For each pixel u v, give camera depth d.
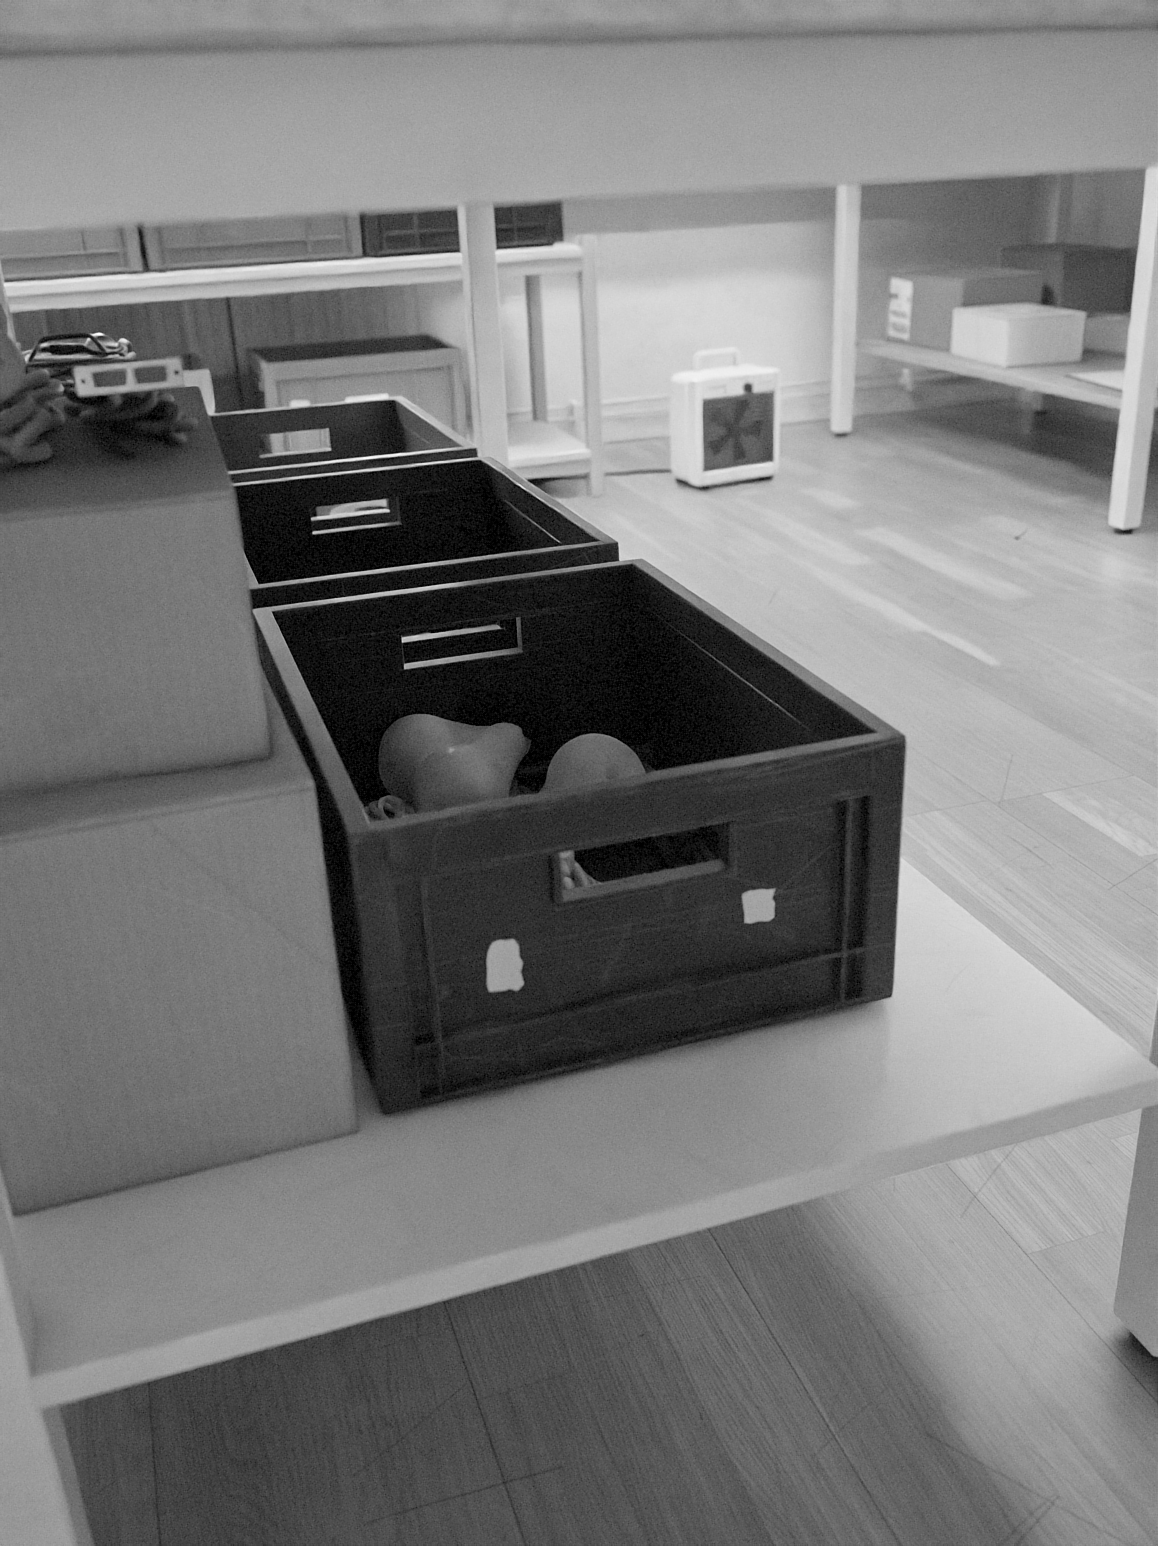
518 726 1.106
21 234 2.562
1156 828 1.499
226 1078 0.698
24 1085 0.663
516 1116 0.744
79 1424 0.846
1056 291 3.244
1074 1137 1.047
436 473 1.469
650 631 1.073
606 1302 0.917
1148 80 0.548
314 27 0.407
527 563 1.127
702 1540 0.758
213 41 0.421
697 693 1.001
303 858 0.668
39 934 0.638
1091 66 0.539
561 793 0.704
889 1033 0.798
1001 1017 0.808
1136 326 2.436
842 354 3.427
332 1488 0.798
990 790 1.602
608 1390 0.852
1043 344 2.980
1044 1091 0.744
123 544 0.626
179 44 0.426
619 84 0.487
